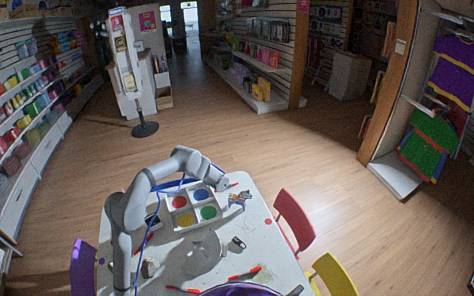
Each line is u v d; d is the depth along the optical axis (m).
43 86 1.950
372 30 3.230
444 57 0.884
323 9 2.812
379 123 1.497
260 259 0.625
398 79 1.172
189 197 0.819
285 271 0.583
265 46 2.882
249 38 3.346
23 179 1.342
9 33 1.142
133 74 1.900
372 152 1.653
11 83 1.247
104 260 0.586
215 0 4.617
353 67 2.652
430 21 0.861
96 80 4.029
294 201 0.835
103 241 0.651
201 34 5.132
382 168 1.668
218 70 4.160
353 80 2.825
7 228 0.916
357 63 2.625
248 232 0.714
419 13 0.766
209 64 4.948
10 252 0.776
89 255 0.679
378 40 3.196
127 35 1.620
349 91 2.951
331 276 0.609
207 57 5.239
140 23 2.792
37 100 1.813
